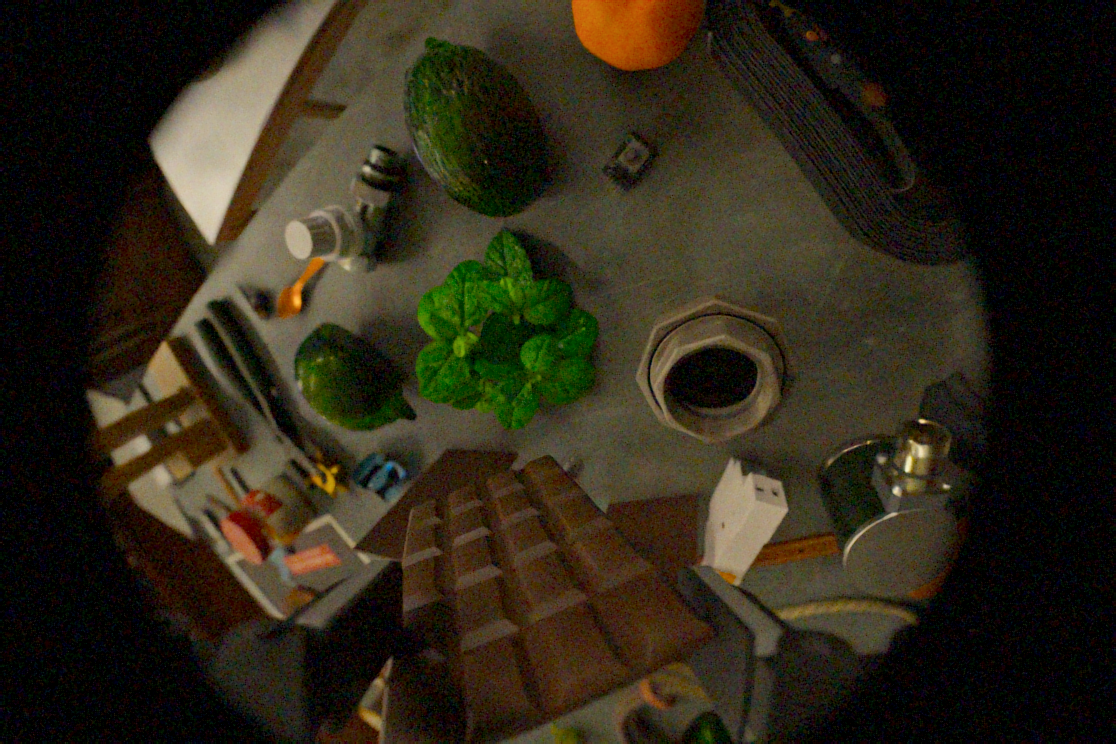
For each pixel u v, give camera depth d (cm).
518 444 32.0
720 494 26.1
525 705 6.7
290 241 22.2
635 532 27.2
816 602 28.3
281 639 5.4
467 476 30.5
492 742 6.4
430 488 29.9
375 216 25.5
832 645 5.3
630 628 7.9
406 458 37.5
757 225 20.2
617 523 28.8
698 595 8.4
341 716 6.2
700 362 24.3
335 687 6.2
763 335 18.8
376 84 23.7
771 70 15.3
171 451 40.5
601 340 25.9
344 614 6.7
